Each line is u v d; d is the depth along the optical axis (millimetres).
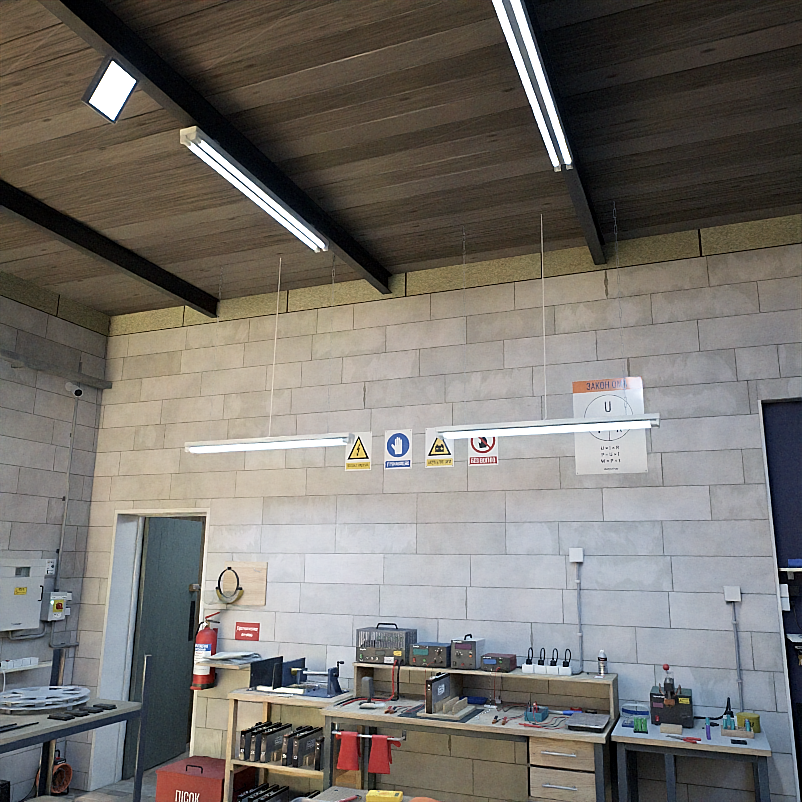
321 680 4757
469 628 4461
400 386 4986
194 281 5359
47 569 5346
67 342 5715
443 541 4639
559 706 4156
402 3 2670
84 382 5761
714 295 4323
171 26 2798
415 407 4911
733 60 2950
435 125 3413
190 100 3188
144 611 5835
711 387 4221
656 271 4484
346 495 4968
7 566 4924
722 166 3743
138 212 4304
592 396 4468
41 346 5481
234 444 4718
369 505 4888
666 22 2748
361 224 4422
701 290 4358
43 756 3262
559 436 4499
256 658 4895
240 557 5184
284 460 5215
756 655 3856
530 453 4545
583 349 4554
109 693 5484
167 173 3864
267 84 3132
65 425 5637
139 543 5874
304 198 4095
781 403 4154
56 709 2993
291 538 5060
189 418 5619
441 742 4381
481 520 4574
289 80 3104
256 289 5502
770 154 3622
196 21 2770
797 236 4215
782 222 4262
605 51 2908
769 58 2936
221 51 2934
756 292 4238
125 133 3505
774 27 2767
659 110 3280
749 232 4321
